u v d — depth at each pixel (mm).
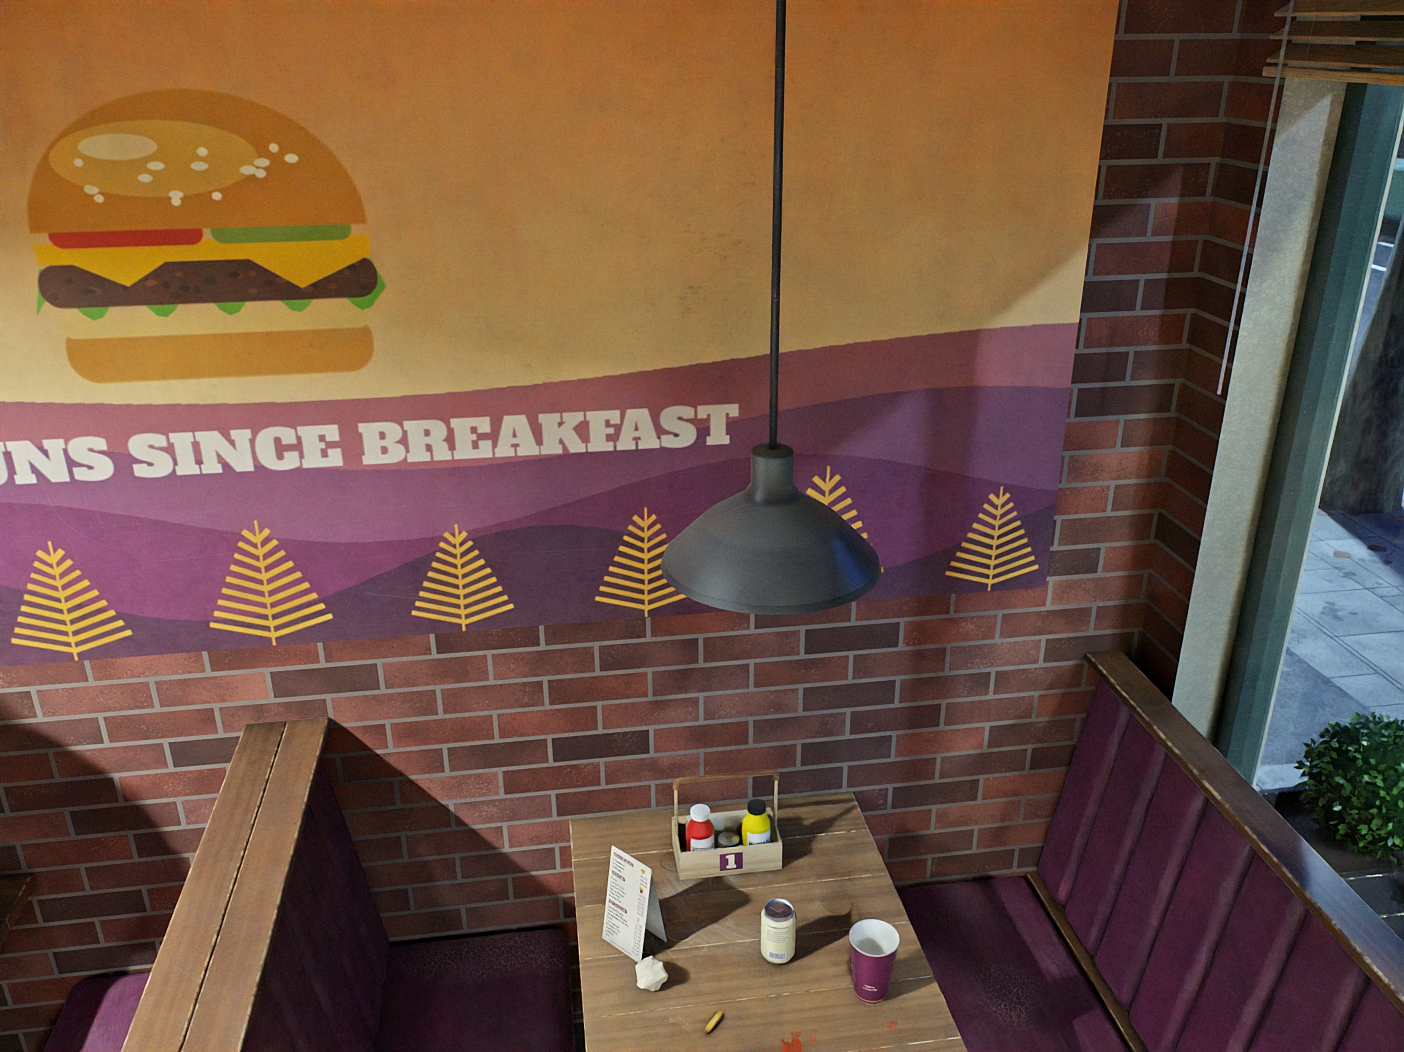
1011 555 2526
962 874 2870
